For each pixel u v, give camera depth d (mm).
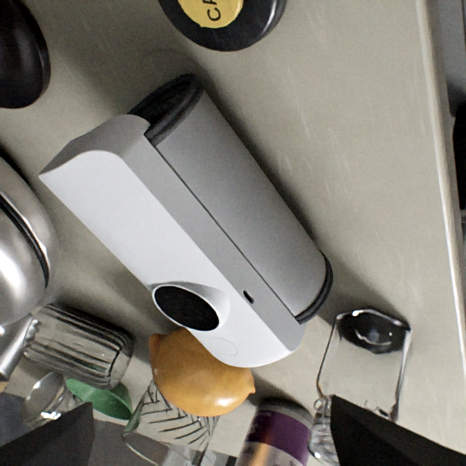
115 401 725
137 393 694
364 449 112
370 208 303
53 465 107
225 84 280
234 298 263
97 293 525
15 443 104
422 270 322
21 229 388
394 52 232
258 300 273
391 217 302
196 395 439
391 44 230
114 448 1488
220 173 257
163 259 252
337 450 131
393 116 255
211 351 306
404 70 236
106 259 468
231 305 266
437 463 91
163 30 271
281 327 283
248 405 578
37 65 314
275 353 284
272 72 264
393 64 236
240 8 227
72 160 224
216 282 258
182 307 274
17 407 1448
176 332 467
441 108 249
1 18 298
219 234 260
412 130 256
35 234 400
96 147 221
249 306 267
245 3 227
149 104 304
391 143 266
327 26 236
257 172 280
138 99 313
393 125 258
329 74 252
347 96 257
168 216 238
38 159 398
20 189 388
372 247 325
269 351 283
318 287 301
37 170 409
